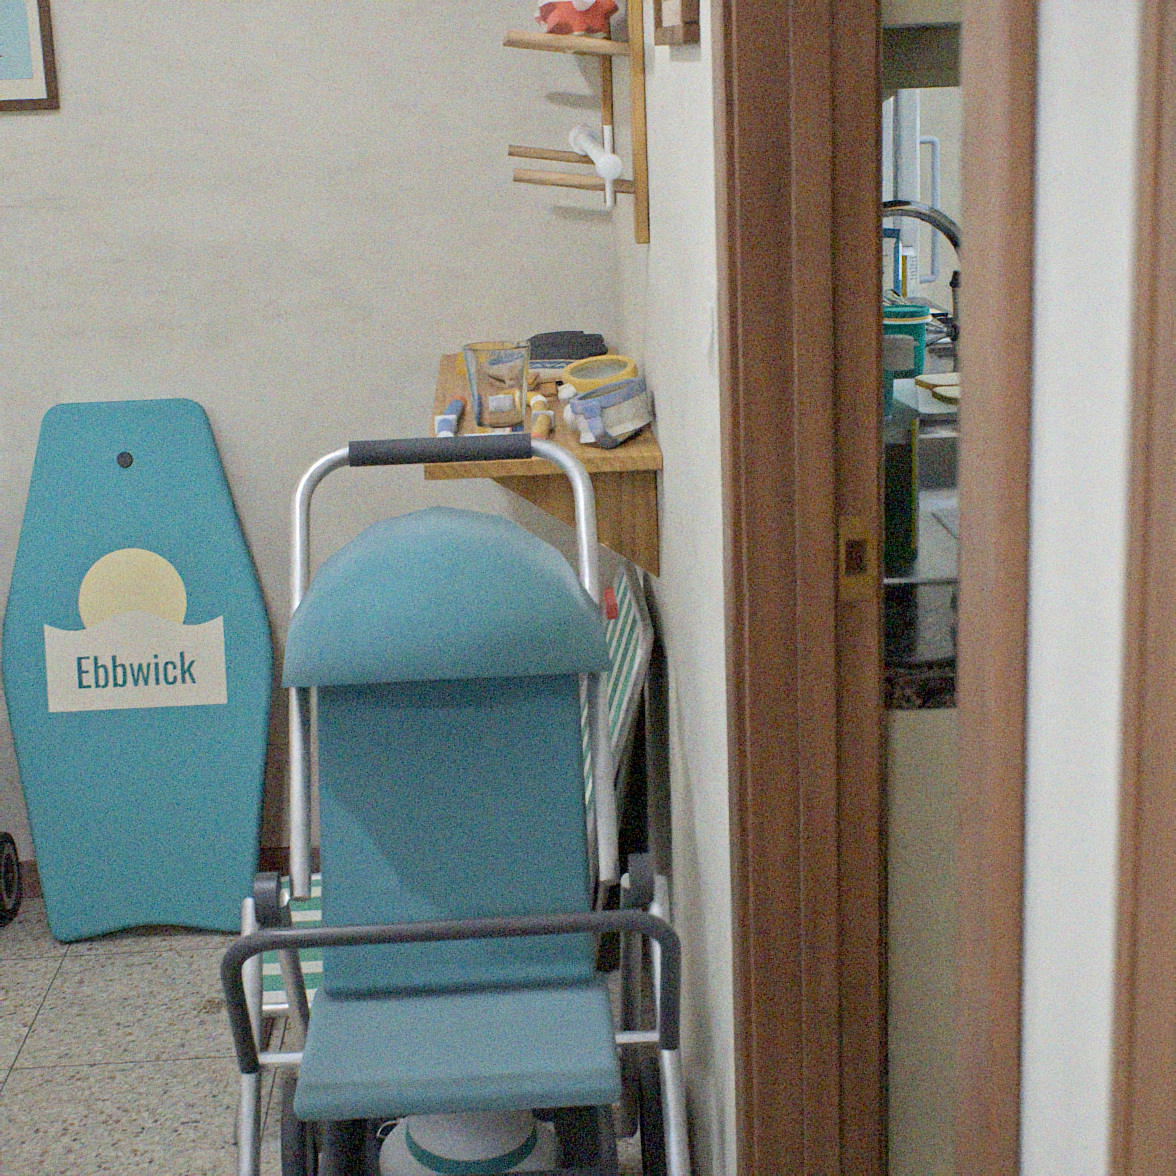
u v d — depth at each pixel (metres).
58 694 3.499
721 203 1.649
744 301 1.633
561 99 3.439
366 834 2.308
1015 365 0.752
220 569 3.502
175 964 3.432
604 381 2.804
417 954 2.274
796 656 1.708
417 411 3.557
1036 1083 0.804
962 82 0.786
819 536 1.671
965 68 0.780
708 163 1.869
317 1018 2.233
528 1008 2.237
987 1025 0.822
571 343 3.337
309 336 3.516
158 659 3.503
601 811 2.307
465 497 3.598
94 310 3.488
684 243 2.150
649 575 2.963
